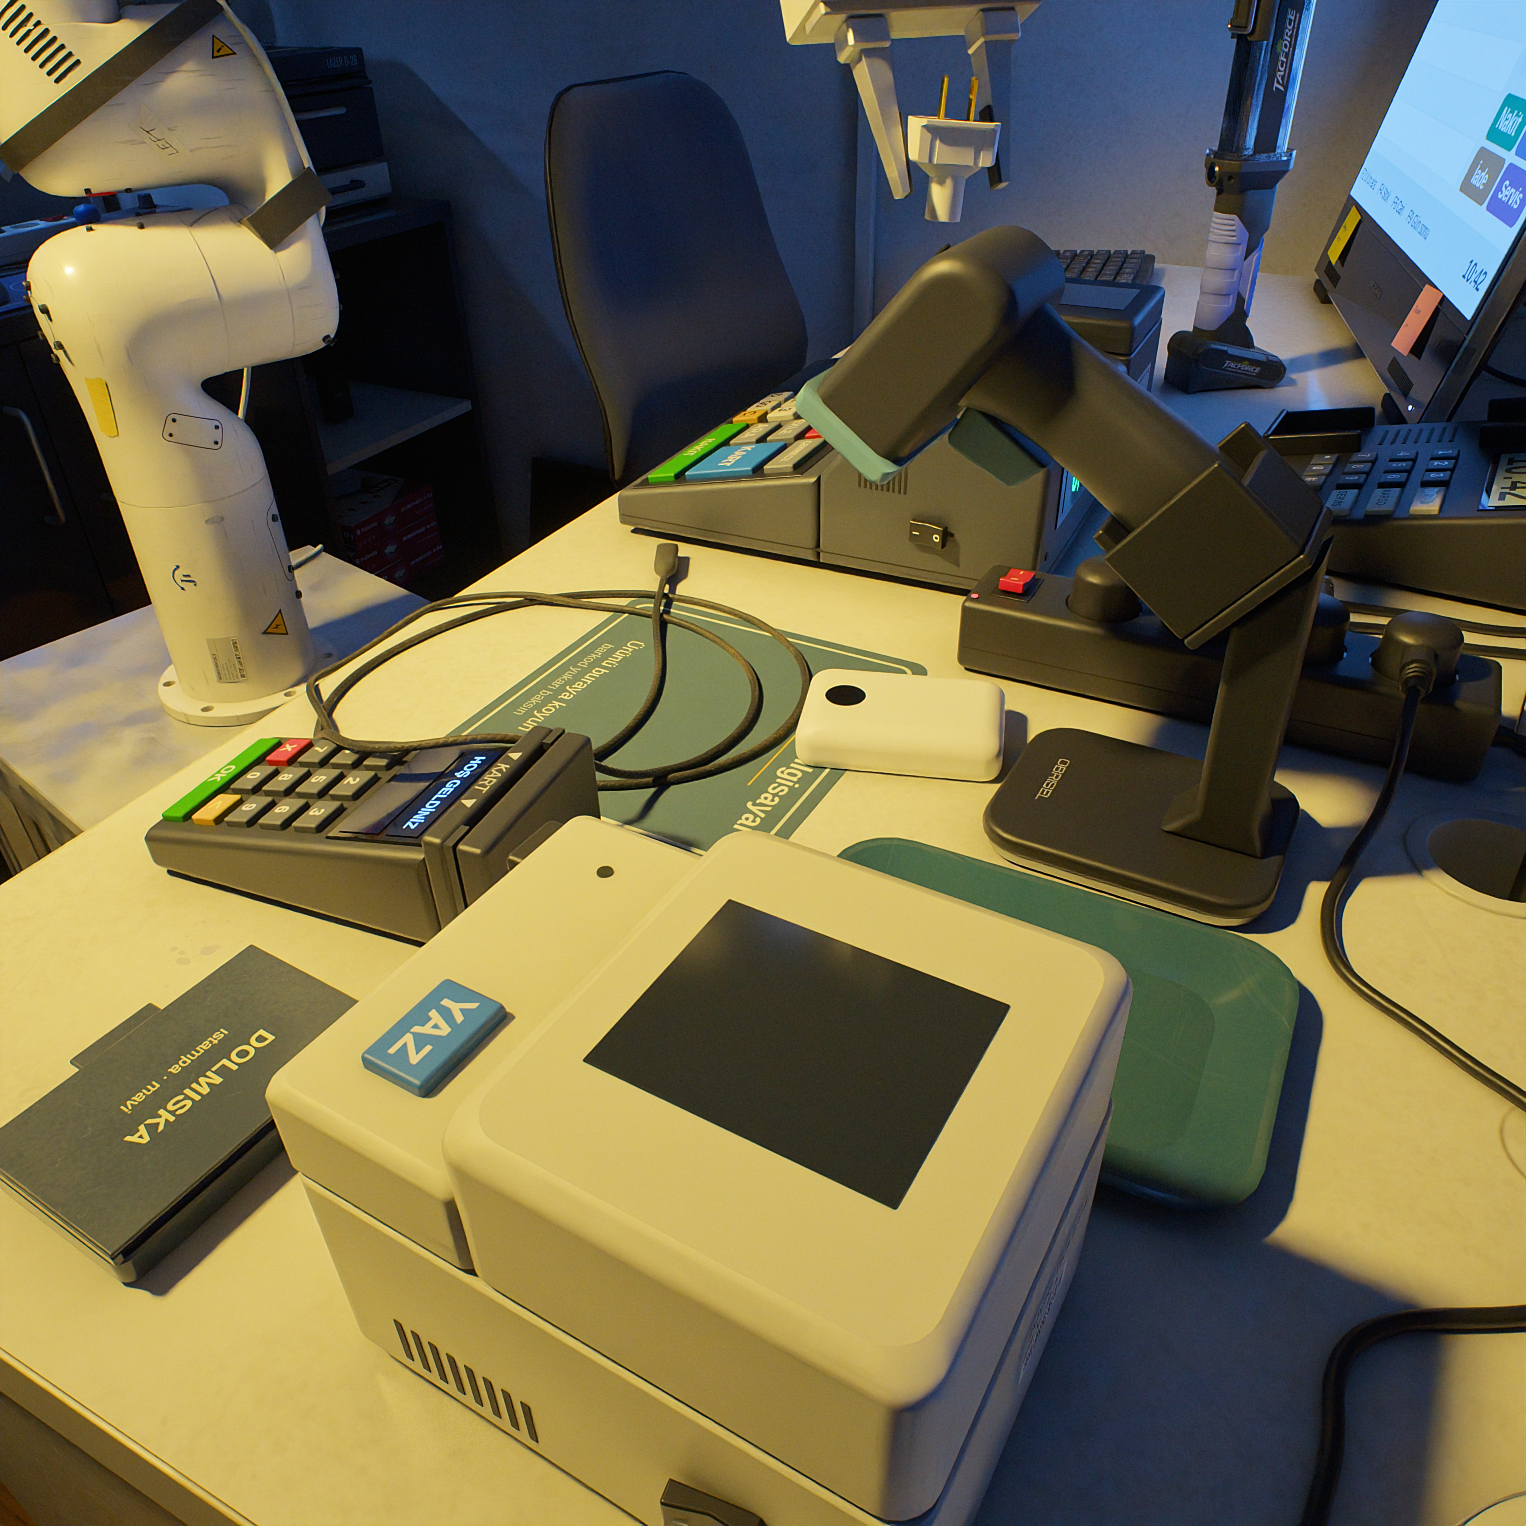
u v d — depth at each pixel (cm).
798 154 168.8
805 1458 22.5
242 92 69.0
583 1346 25.3
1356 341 113.1
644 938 28.6
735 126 140.0
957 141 48.8
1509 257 81.2
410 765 49.6
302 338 75.9
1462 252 89.6
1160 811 50.5
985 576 63.5
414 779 48.5
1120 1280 34.6
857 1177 22.9
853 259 173.0
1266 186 92.6
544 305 201.7
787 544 73.5
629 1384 24.7
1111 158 150.8
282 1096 27.3
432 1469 30.6
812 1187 22.8
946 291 40.5
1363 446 80.2
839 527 71.2
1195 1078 40.3
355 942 47.1
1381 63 133.2
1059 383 42.0
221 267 70.7
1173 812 49.8
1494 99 92.6
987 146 49.0
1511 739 54.1
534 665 64.9
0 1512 98.4
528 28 177.6
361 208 192.5
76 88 64.1
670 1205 22.6
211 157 70.3
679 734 58.9
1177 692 58.1
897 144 49.0
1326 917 46.4
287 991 42.3
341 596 98.8
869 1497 21.9
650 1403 24.7
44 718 83.9
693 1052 25.6
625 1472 27.5
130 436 72.2
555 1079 25.1
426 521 221.6
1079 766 53.3
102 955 46.7
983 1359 22.4
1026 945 28.2
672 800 54.4
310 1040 40.4
